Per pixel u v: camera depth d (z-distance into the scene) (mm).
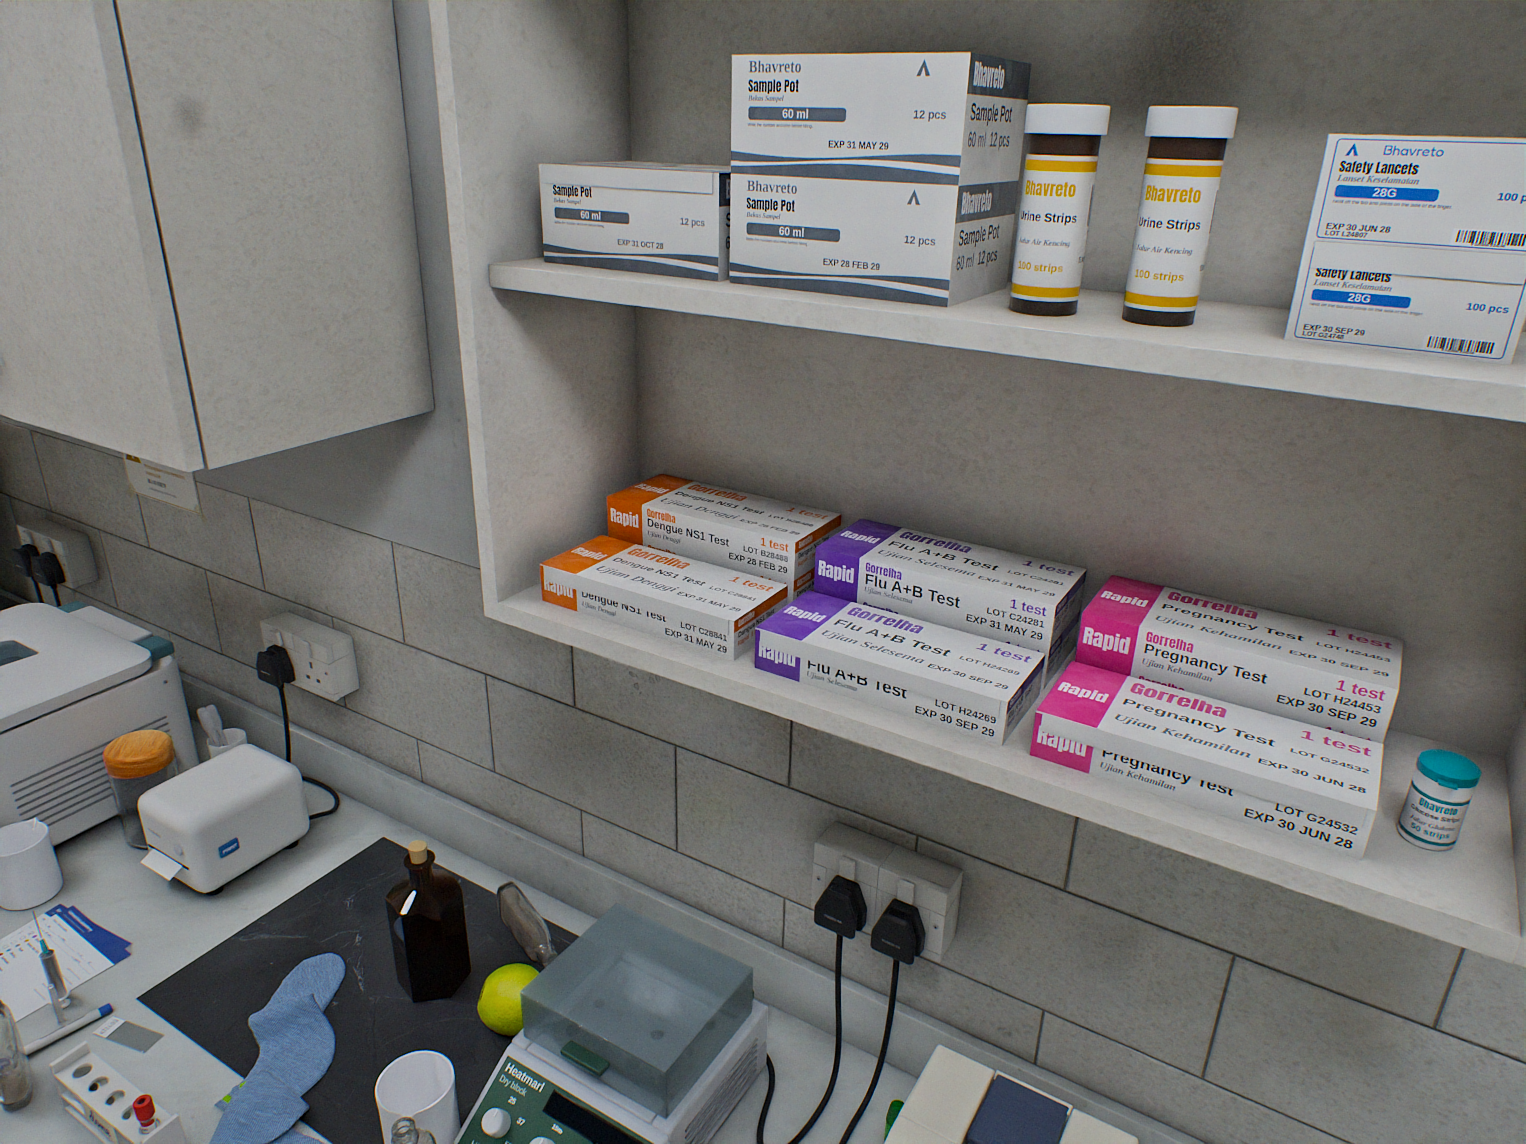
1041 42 735
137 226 888
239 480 1477
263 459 1428
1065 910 980
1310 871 615
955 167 646
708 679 820
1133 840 918
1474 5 608
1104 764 691
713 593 868
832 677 787
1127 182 735
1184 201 601
